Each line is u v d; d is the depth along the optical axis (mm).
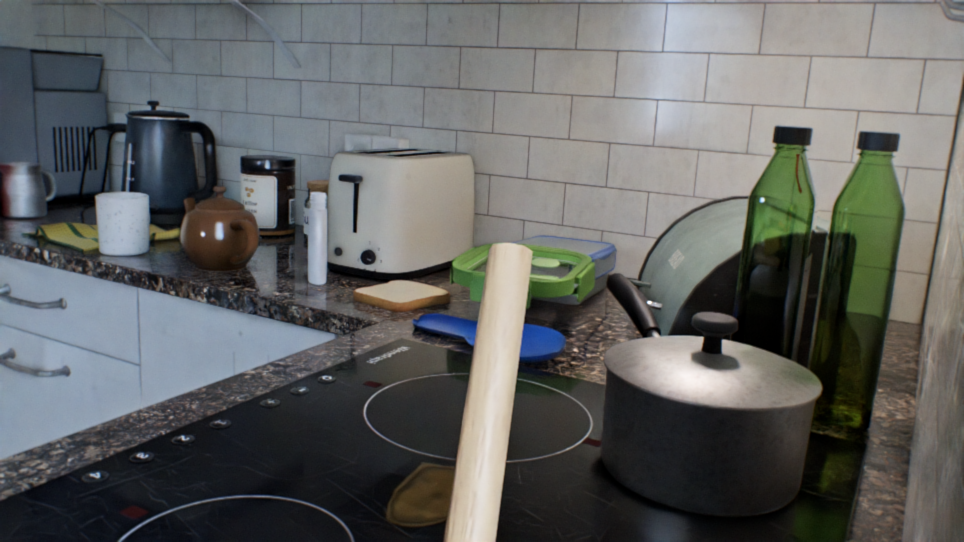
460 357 913
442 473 631
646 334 757
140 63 1893
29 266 1465
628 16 1328
